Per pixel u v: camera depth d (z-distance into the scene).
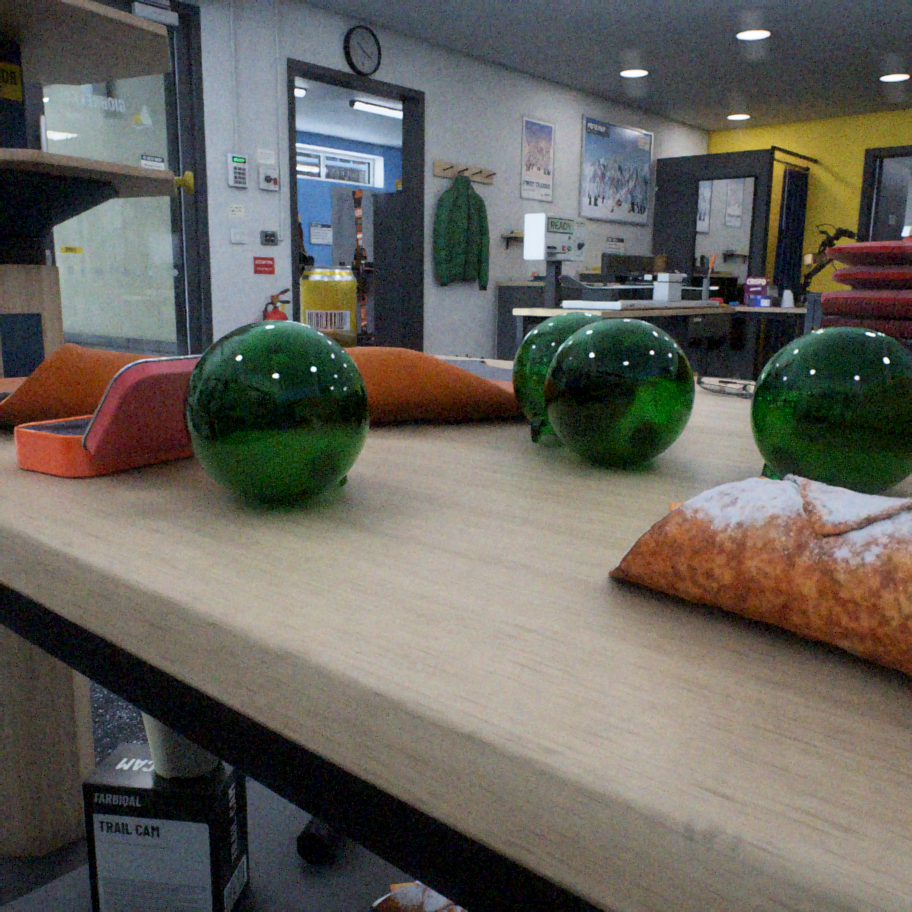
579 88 7.222
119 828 0.808
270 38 4.956
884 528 0.212
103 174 1.096
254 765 0.301
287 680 0.236
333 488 0.413
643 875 0.168
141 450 0.438
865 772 0.176
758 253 7.838
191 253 4.796
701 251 8.168
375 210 6.510
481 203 6.337
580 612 0.260
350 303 1.018
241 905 0.862
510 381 0.817
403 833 0.253
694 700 0.206
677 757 0.181
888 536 0.210
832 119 8.316
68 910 0.853
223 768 0.831
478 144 6.416
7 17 1.054
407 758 0.208
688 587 0.254
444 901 0.809
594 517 0.367
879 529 0.213
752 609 0.239
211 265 4.867
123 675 0.356
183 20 4.577
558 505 0.387
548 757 0.182
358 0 5.042
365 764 0.219
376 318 6.660
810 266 6.223
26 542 0.337
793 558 0.225
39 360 1.204
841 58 6.182
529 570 0.298
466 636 0.242
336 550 0.318
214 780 0.811
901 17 5.235
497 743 0.189
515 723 0.194
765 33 5.588
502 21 5.410
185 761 0.804
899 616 0.202
